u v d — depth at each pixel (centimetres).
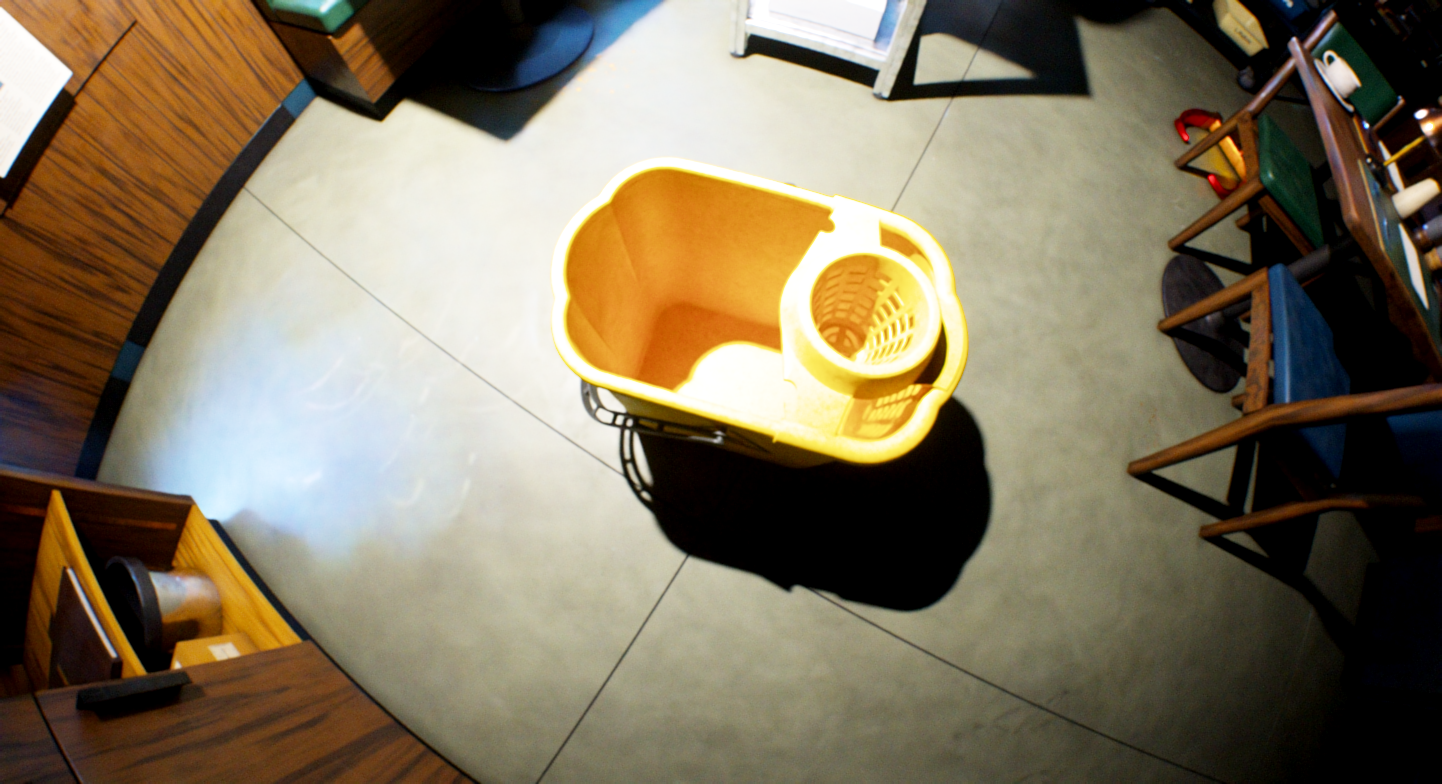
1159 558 96.7
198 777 30.9
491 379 102.9
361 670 87.0
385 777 59.5
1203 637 91.2
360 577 92.0
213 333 103.6
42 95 34.1
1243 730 82.6
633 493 98.6
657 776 85.3
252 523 92.8
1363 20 109.4
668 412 73.5
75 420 78.4
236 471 95.4
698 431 64.0
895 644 92.8
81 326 73.6
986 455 102.0
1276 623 90.7
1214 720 84.6
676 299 104.8
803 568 96.1
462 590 92.8
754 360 103.5
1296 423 54.1
